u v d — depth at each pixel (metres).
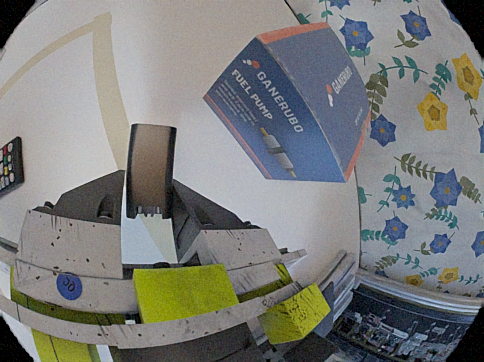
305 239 0.249
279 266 0.090
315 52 0.097
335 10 0.167
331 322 0.267
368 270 0.369
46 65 0.064
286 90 0.093
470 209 0.081
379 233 0.310
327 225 0.277
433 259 0.169
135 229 0.140
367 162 0.291
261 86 0.103
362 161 0.301
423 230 0.199
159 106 0.145
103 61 0.108
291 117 0.108
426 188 0.179
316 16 0.205
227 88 0.127
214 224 0.084
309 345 0.182
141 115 0.138
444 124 0.113
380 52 0.159
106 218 0.051
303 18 0.229
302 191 0.238
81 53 0.090
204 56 0.161
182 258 0.085
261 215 0.206
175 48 0.144
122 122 0.129
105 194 0.065
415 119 0.164
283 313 0.055
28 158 0.074
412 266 0.226
